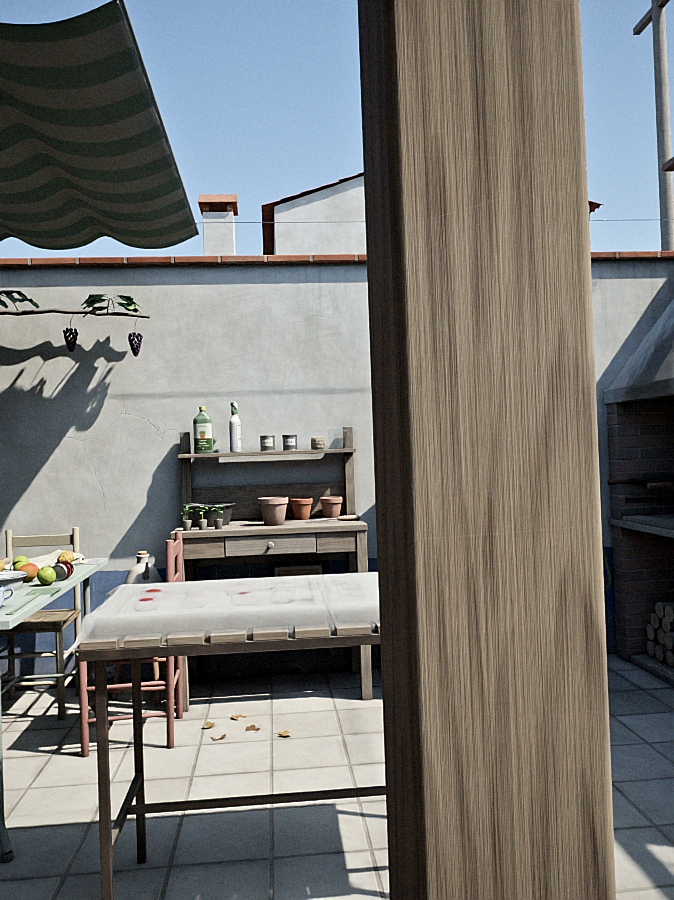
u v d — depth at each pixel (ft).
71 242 11.762
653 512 13.079
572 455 1.043
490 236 1.038
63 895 6.601
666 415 13.131
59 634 11.105
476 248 1.035
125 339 12.856
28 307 12.719
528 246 1.042
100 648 5.585
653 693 11.341
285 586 6.815
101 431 12.792
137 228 11.086
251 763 9.291
